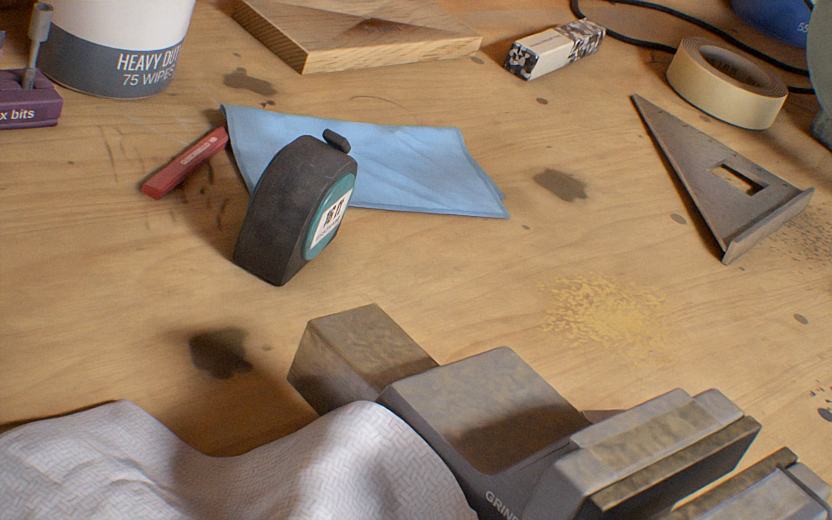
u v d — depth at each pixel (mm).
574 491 434
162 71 818
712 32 1363
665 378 765
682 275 880
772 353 835
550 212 888
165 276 678
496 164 920
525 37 1077
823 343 871
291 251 689
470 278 782
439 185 857
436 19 1059
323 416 522
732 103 1138
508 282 793
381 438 510
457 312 746
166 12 786
